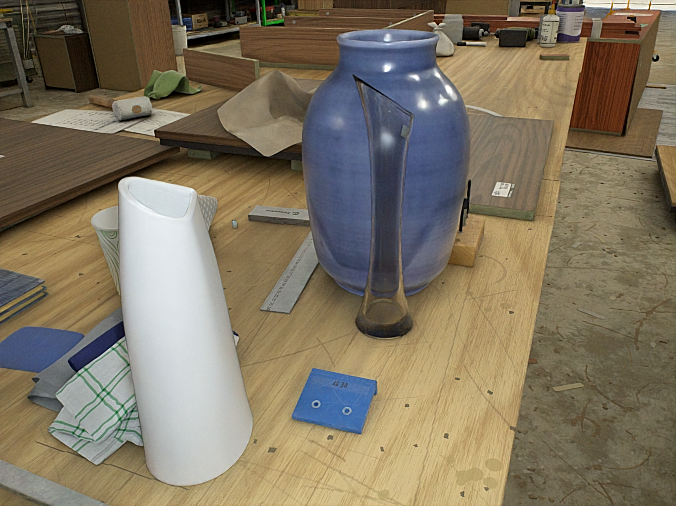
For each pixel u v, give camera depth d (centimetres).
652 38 470.0
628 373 172.3
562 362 177.3
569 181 315.5
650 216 272.7
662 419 155.3
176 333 43.5
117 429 54.5
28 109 484.8
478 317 71.9
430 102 63.7
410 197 65.7
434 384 60.9
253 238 92.9
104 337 62.7
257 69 182.9
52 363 64.7
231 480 50.2
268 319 72.2
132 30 506.5
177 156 131.5
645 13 504.4
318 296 76.9
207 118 132.9
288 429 55.4
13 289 74.2
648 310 202.1
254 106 123.5
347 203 67.1
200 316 44.4
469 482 49.6
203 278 44.4
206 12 889.4
